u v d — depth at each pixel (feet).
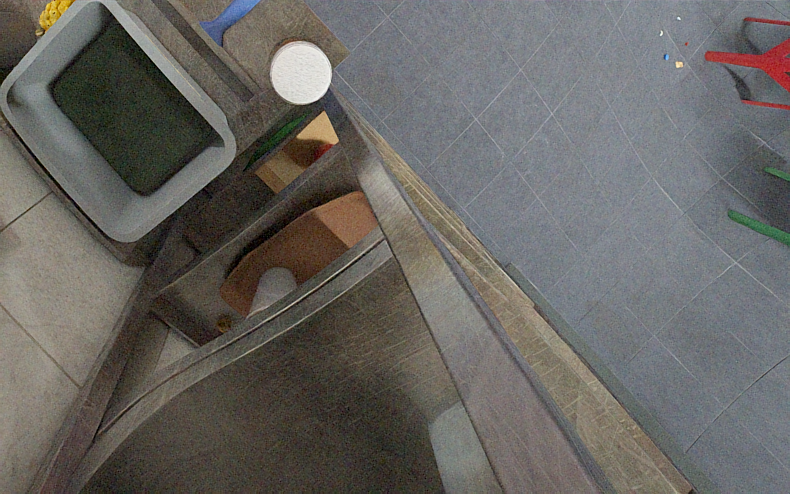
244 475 0.972
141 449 0.973
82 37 2.032
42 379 1.044
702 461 4.886
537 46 5.099
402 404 0.983
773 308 4.969
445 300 0.542
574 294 4.949
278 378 0.986
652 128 5.059
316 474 0.973
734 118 5.073
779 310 4.969
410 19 5.102
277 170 2.680
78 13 1.790
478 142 5.048
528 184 5.029
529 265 4.972
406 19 5.102
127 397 1.021
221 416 0.978
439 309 0.532
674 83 5.089
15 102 1.825
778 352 4.948
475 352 0.413
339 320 0.997
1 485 0.888
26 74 1.812
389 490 0.973
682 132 5.059
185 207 2.730
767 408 4.921
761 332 4.955
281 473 0.972
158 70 2.099
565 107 5.069
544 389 0.379
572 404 0.986
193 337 1.695
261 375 0.986
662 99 5.078
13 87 1.793
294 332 0.994
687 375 4.920
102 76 2.122
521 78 5.082
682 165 5.038
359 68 5.076
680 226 5.000
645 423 2.905
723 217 5.011
